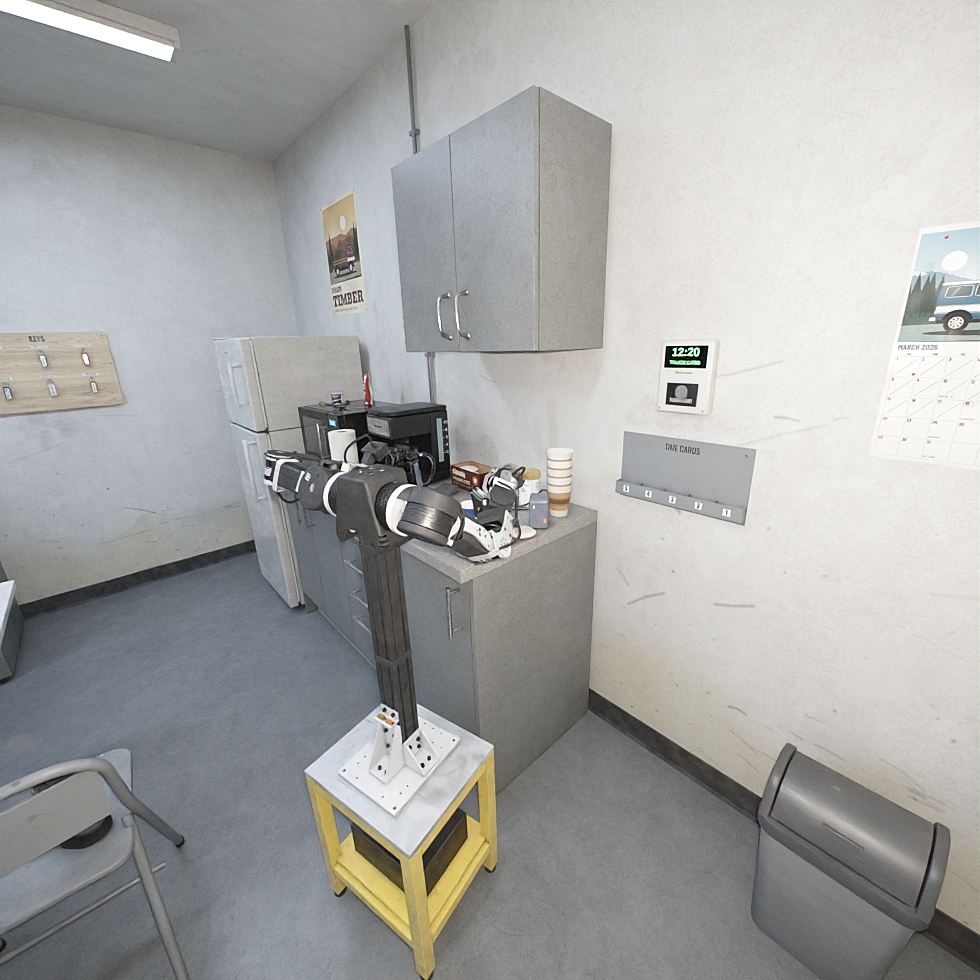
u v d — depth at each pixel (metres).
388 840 0.947
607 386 1.452
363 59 1.920
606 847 1.347
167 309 2.745
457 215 1.297
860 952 0.948
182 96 2.145
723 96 1.036
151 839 1.395
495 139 1.133
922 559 0.963
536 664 1.509
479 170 1.196
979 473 0.869
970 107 0.770
